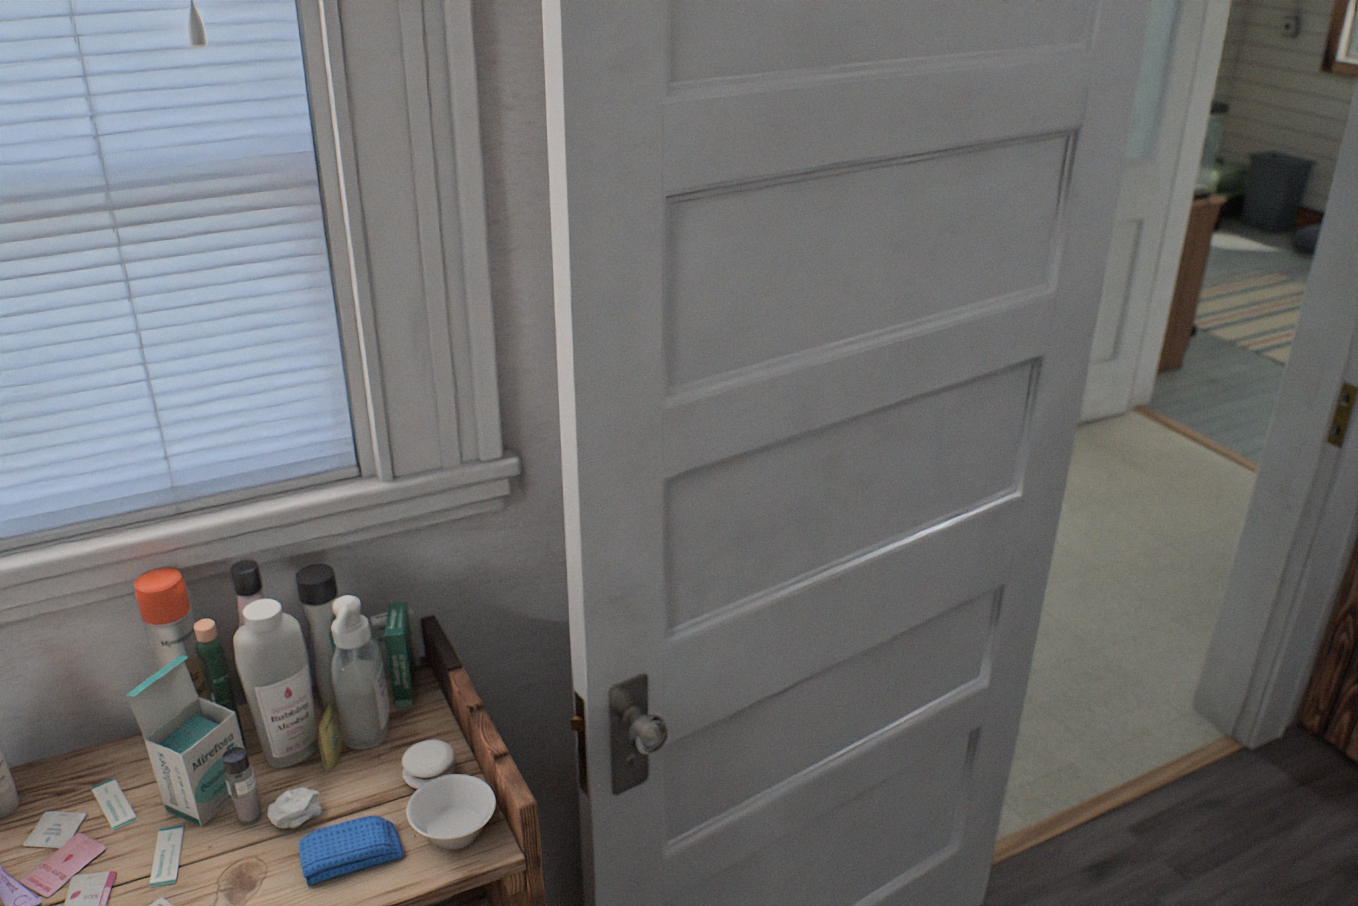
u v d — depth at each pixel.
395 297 1.238
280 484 1.290
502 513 1.441
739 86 1.144
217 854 1.140
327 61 1.104
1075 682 2.916
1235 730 2.707
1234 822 2.471
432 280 1.244
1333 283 2.245
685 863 1.606
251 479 1.281
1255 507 2.531
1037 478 1.751
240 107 1.112
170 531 1.220
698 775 1.562
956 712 1.889
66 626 1.240
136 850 1.139
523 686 1.577
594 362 1.168
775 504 1.435
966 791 2.035
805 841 1.793
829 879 1.886
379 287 1.224
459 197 1.214
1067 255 1.573
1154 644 3.060
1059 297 1.600
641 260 1.152
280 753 1.240
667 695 1.439
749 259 1.251
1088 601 3.244
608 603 1.314
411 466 1.334
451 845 1.136
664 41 1.069
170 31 1.055
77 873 1.110
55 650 1.246
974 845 2.133
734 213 1.214
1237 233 6.679
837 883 1.907
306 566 1.296
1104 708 2.823
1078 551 3.486
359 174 1.163
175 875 1.109
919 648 1.765
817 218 1.287
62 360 1.133
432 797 1.188
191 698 1.196
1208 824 2.467
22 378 1.122
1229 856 2.383
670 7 1.066
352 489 1.305
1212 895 2.289
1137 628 3.126
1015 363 1.601
